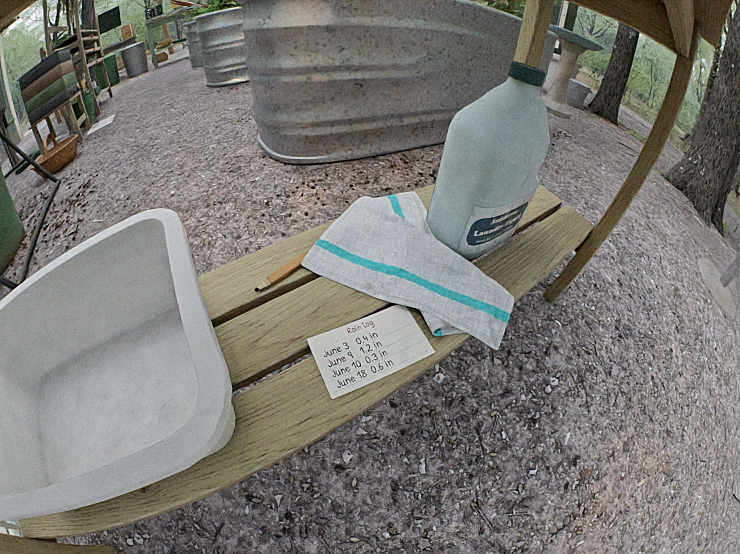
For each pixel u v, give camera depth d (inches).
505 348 22.11
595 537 11.50
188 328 7.11
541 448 16.84
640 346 21.90
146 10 100.72
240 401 10.71
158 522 12.24
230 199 33.17
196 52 96.46
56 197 35.92
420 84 34.29
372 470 16.32
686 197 51.67
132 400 9.90
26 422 6.76
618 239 32.76
